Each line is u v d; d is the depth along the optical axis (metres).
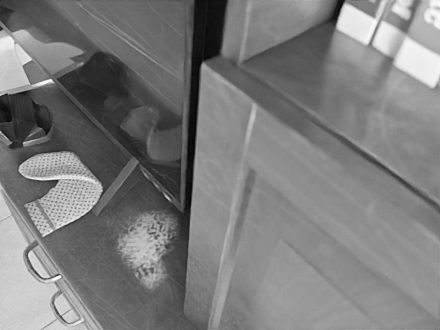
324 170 0.226
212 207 0.353
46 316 1.113
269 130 0.244
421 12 0.250
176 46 0.429
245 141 0.268
